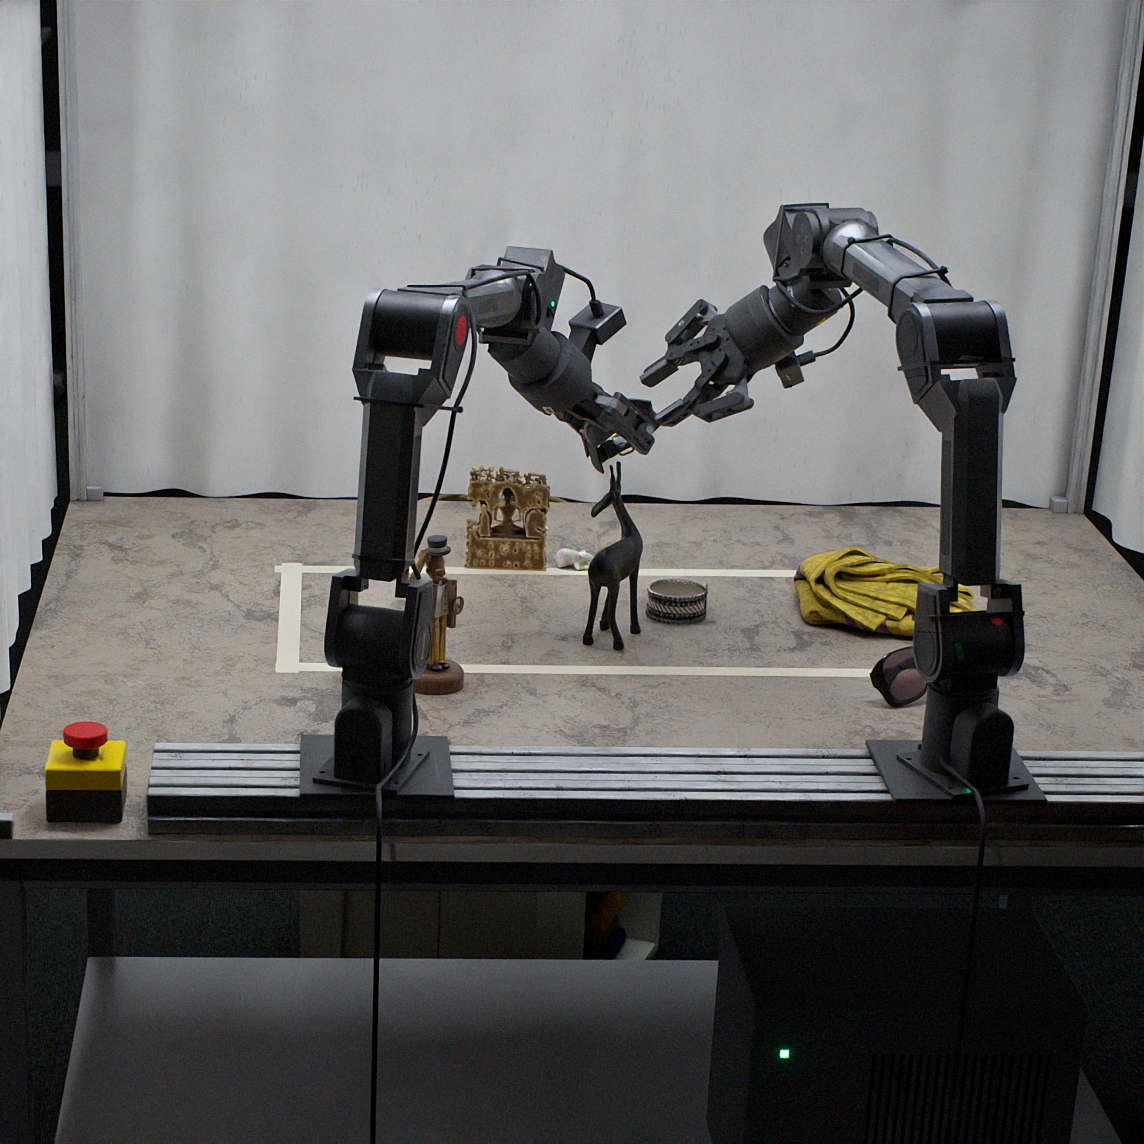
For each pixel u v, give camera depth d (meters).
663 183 3.162
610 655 2.770
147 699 2.620
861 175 3.141
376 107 3.101
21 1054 2.396
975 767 2.321
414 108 3.113
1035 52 3.105
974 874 2.358
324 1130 3.053
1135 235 3.164
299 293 3.189
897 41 3.087
